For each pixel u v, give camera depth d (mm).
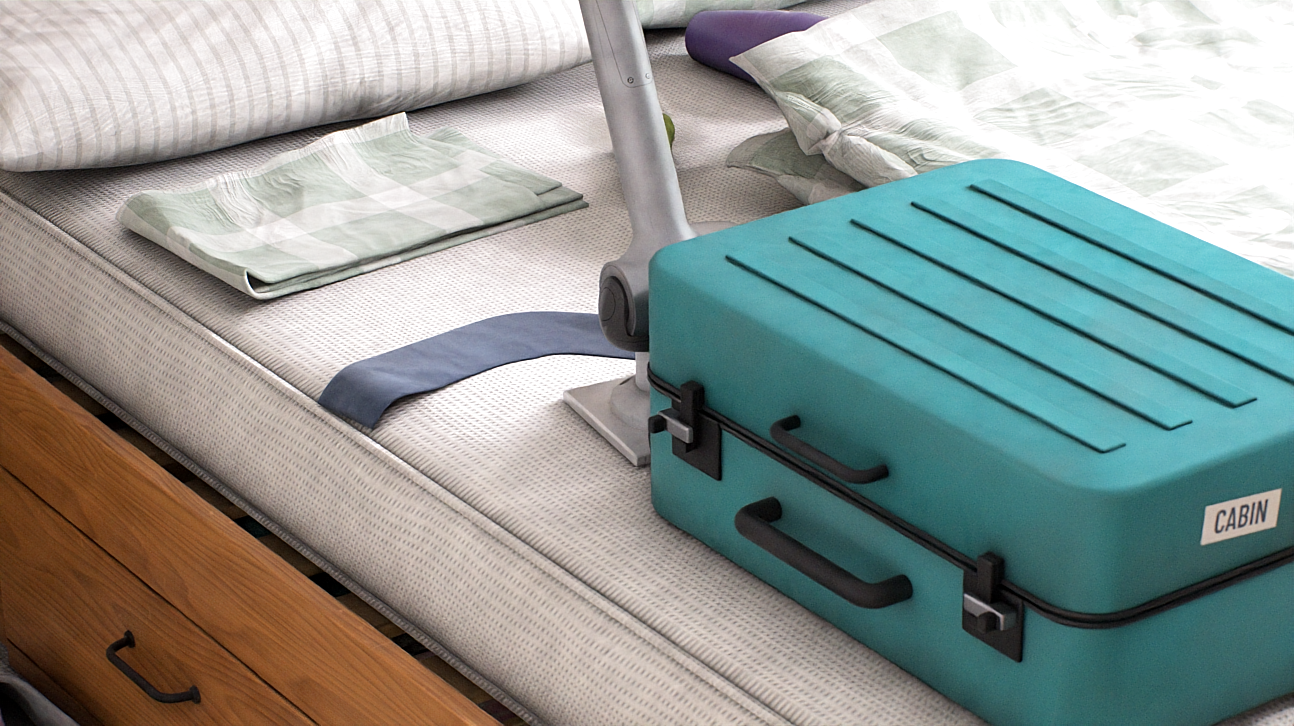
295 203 3186
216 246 3087
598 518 2636
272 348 2957
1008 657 2288
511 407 2805
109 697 3256
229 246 3098
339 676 2818
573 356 2894
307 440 2889
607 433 2735
